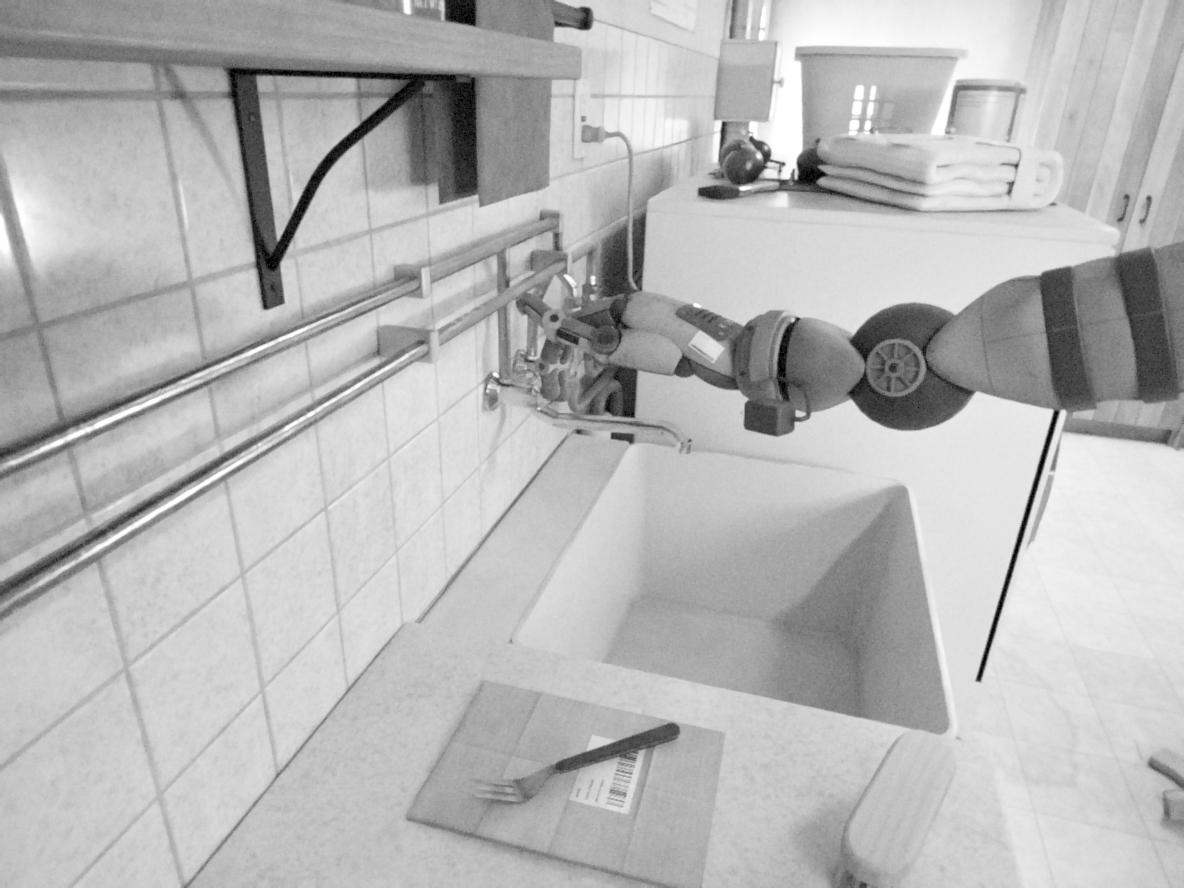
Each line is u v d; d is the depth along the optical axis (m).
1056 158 1.281
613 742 0.697
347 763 0.691
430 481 0.895
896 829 0.590
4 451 0.377
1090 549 2.824
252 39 0.252
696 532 1.411
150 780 0.536
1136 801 1.805
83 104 0.418
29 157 0.394
